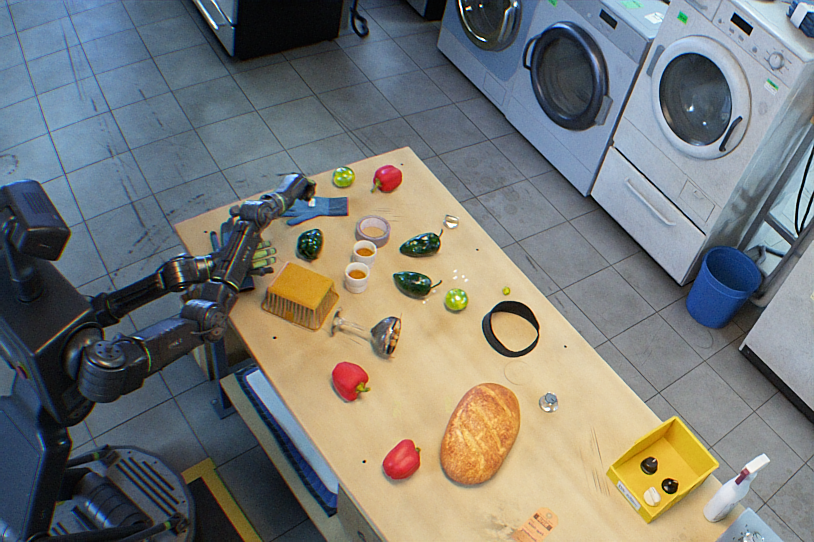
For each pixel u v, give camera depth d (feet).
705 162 10.967
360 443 5.577
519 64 12.420
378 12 13.609
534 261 11.419
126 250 8.342
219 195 9.531
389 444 5.685
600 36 11.097
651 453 6.715
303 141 10.820
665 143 11.269
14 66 8.872
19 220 3.267
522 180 12.412
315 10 11.660
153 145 9.455
